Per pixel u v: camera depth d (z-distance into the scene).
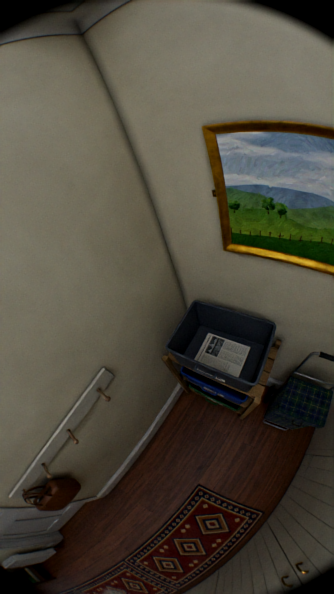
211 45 0.138
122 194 0.619
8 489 0.389
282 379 1.264
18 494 0.416
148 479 1.204
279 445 1.085
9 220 0.353
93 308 0.671
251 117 0.297
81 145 0.421
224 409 1.474
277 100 0.215
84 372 0.705
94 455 0.884
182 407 1.604
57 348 0.580
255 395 0.807
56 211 0.453
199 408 1.551
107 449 0.981
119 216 0.643
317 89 0.118
